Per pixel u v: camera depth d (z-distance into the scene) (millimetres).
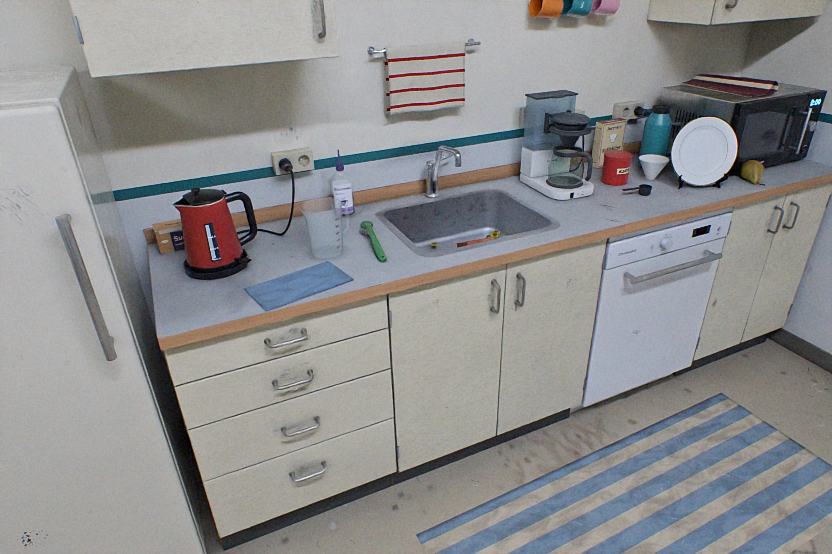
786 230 2318
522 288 1769
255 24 1384
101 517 1479
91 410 1338
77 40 1511
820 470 2069
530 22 2056
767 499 1963
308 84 1817
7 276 1137
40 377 1253
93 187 1281
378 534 1880
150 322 1831
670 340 2296
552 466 2117
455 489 2034
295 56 1456
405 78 1892
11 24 1439
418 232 2086
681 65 2452
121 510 1496
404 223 2047
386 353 1689
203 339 1383
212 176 1813
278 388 1535
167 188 1771
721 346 2500
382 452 1869
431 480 2073
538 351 1983
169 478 1517
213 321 1394
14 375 1227
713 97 2171
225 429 1561
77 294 1210
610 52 2264
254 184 1883
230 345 1453
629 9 2213
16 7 1429
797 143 2307
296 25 1425
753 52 2554
